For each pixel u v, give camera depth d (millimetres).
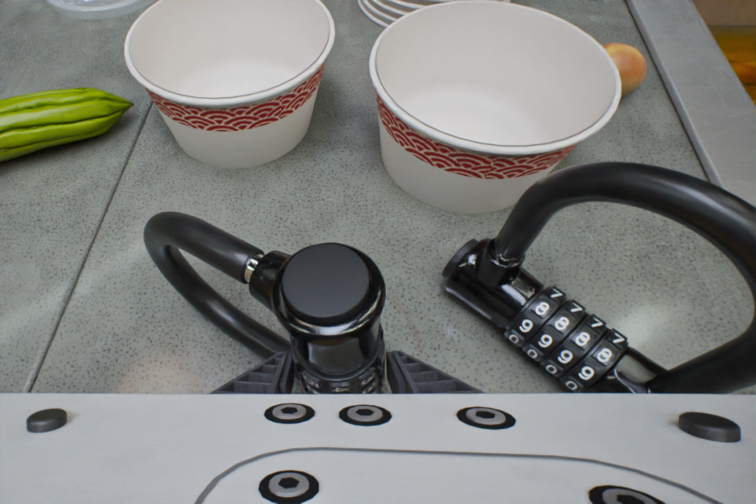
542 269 238
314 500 53
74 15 399
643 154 275
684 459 59
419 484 56
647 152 276
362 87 324
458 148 213
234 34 319
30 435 73
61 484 59
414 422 72
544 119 273
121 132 314
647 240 243
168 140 307
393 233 256
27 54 372
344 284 125
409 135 228
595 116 224
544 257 242
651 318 220
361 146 293
